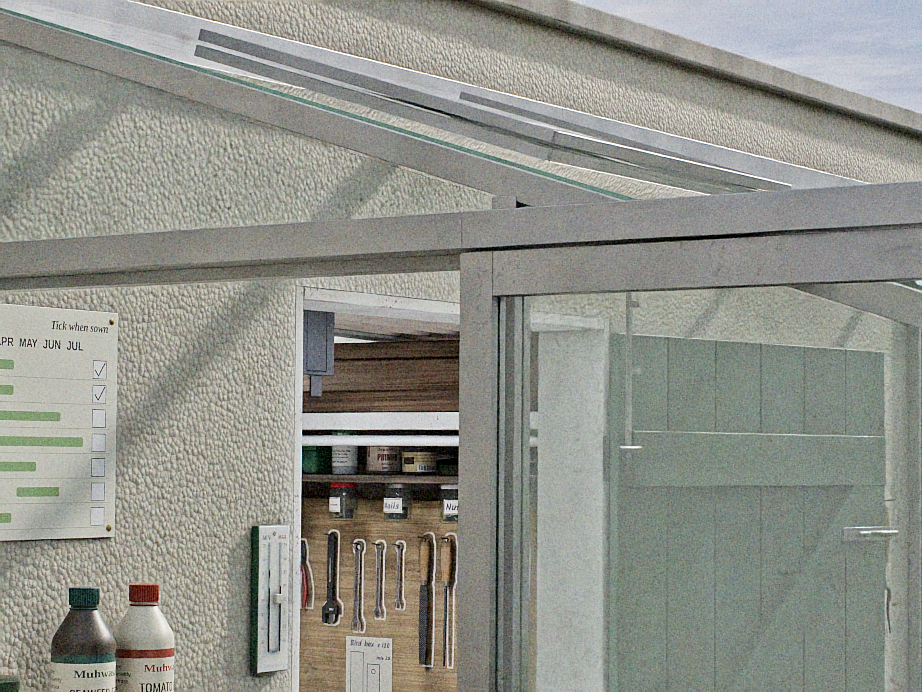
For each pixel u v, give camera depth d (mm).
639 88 4202
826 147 4851
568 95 3997
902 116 5108
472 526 2007
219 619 3201
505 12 3829
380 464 5861
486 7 3788
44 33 2389
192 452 3162
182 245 2203
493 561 1999
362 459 6123
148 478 3087
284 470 3327
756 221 1852
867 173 5019
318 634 6108
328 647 6087
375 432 6103
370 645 6007
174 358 3135
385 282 3541
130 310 3065
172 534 3125
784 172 4606
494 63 3806
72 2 2936
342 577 6071
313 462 5954
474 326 2016
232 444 3232
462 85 3665
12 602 2875
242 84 2255
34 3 2880
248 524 3258
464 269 2025
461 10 3729
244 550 3249
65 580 2953
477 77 3763
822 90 4771
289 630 3329
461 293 2025
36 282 2376
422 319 3828
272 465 3305
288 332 3342
